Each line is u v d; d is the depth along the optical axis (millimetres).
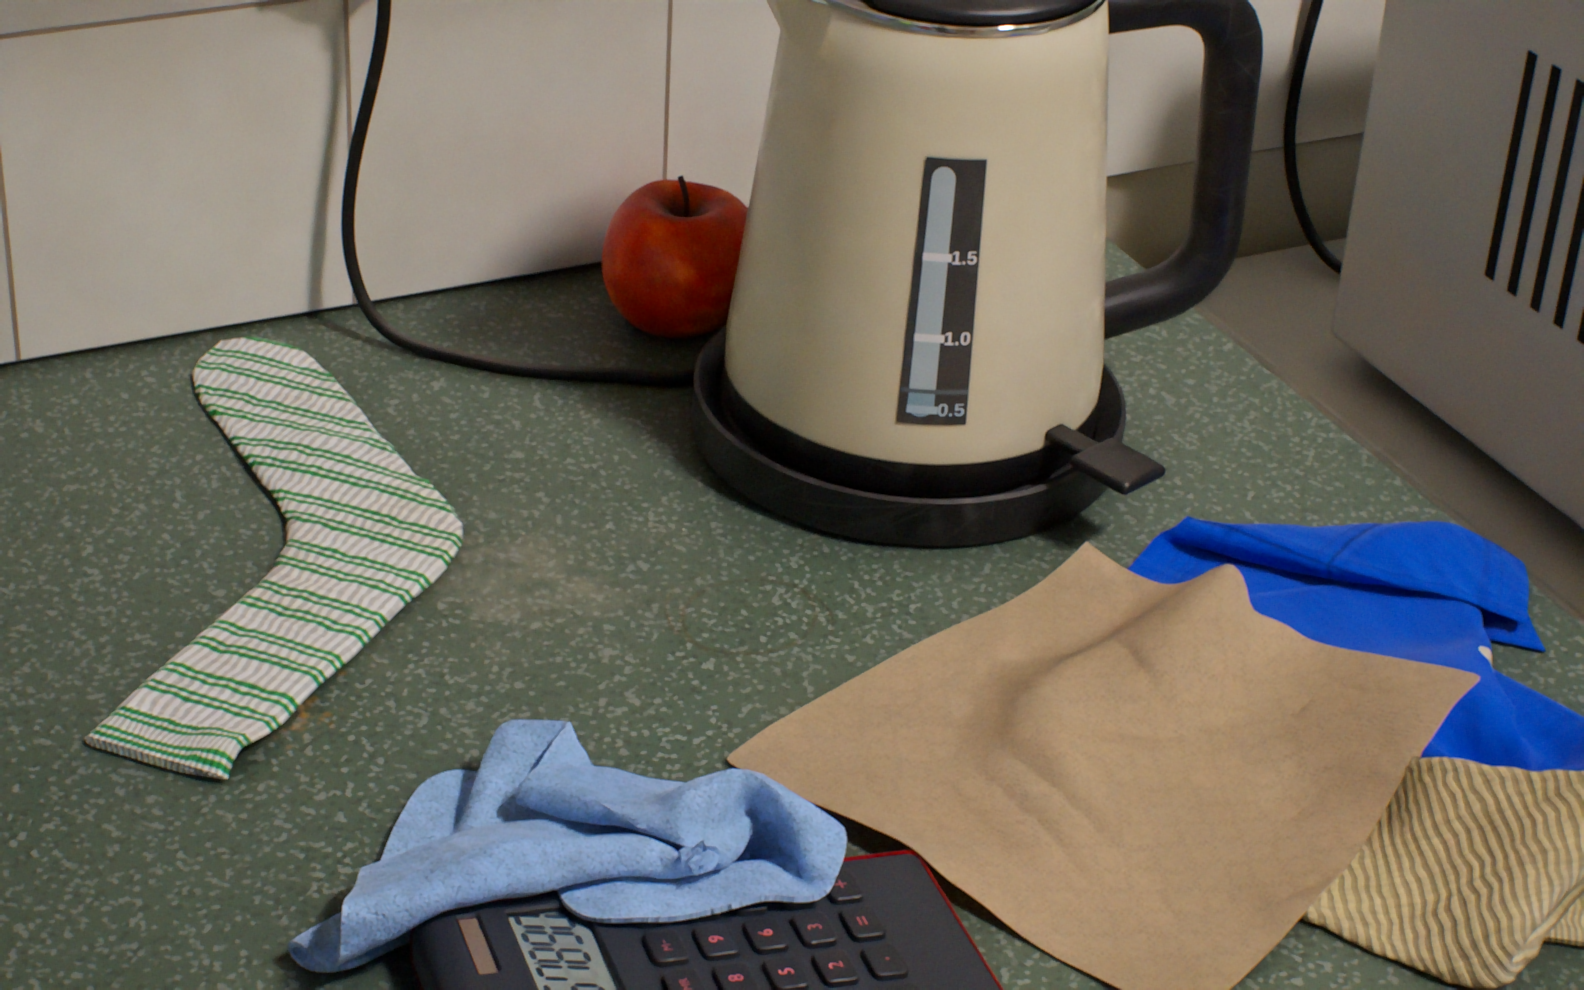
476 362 1284
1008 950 970
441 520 1170
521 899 947
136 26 1218
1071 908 987
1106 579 1155
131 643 1097
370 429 1229
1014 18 1094
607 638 1114
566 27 1305
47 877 979
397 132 1295
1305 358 1436
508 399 1266
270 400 1246
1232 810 1032
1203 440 1263
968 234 1127
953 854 1001
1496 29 1272
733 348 1209
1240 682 1085
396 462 1206
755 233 1178
